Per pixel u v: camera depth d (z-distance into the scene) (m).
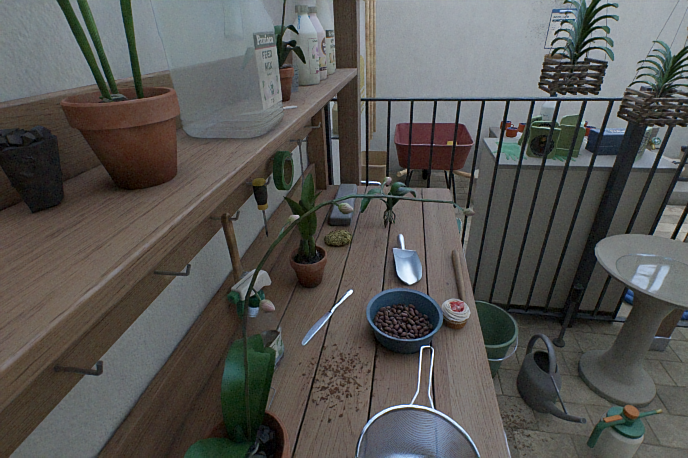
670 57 1.152
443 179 3.930
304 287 0.988
